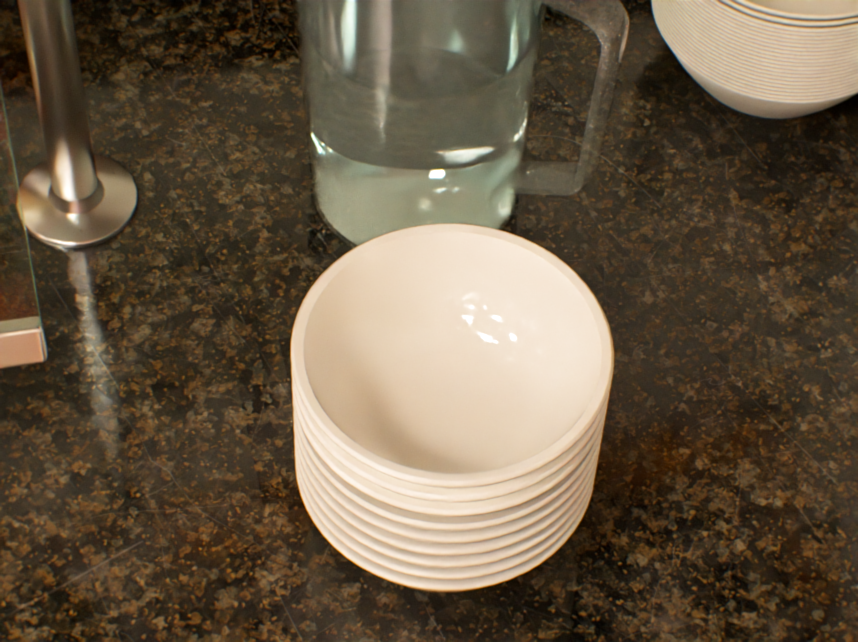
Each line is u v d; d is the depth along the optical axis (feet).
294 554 3.433
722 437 3.599
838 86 3.856
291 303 3.739
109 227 3.808
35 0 3.387
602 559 3.447
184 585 3.392
